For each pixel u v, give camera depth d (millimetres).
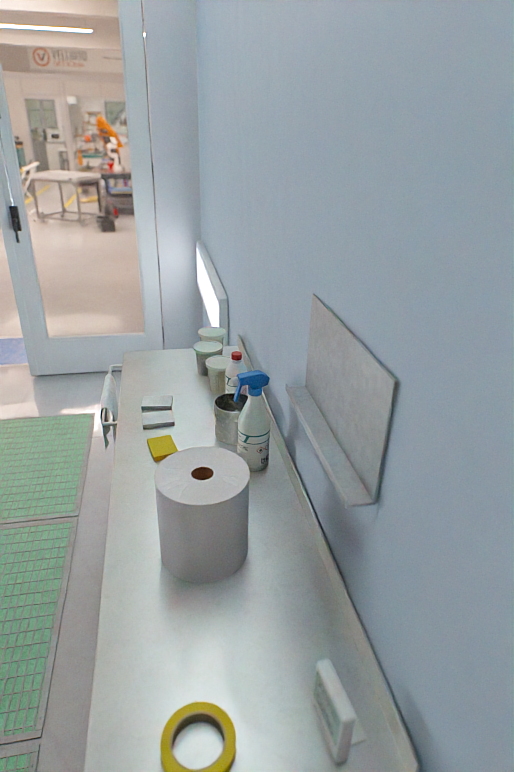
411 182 635
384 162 705
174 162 3271
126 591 1009
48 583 2118
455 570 595
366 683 858
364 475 832
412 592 707
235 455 1078
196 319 3791
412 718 735
